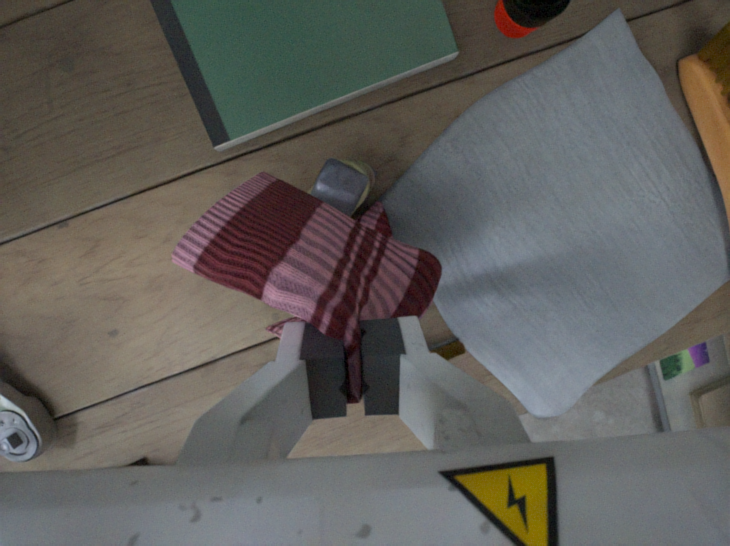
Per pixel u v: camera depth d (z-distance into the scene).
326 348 0.084
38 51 0.290
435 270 0.132
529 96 0.321
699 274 0.352
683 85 0.325
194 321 0.324
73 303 0.314
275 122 0.296
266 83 0.292
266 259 0.087
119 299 0.317
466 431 0.061
